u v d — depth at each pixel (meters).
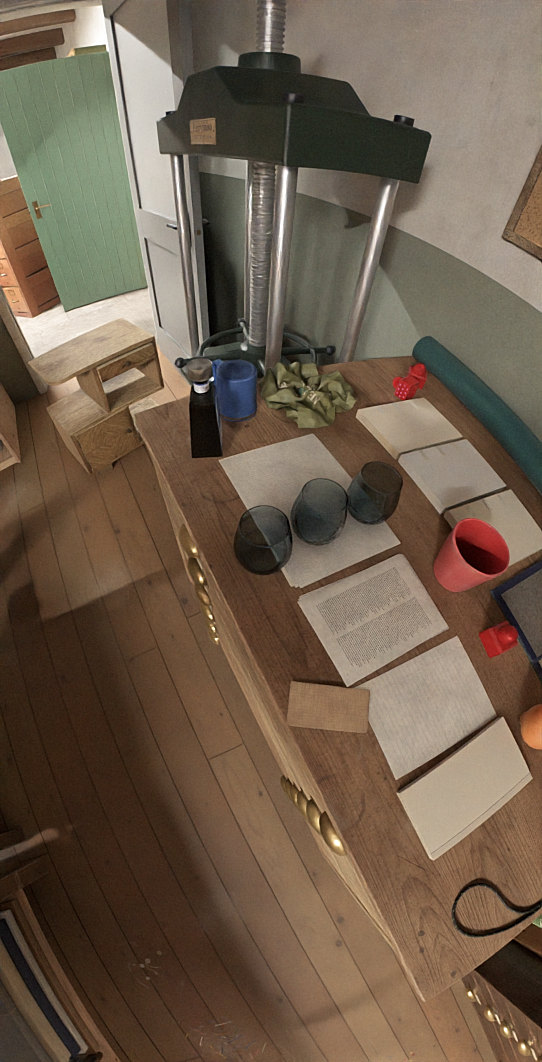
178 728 1.340
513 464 0.642
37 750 1.295
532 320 0.470
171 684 1.389
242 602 0.525
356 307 0.673
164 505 1.637
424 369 0.662
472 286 0.533
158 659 1.417
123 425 1.508
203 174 0.961
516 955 0.753
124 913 1.120
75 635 1.440
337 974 1.055
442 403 0.692
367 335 0.930
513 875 0.406
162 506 1.635
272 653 0.503
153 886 1.159
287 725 0.475
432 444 0.618
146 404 1.782
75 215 1.589
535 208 0.290
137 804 1.251
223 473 0.597
